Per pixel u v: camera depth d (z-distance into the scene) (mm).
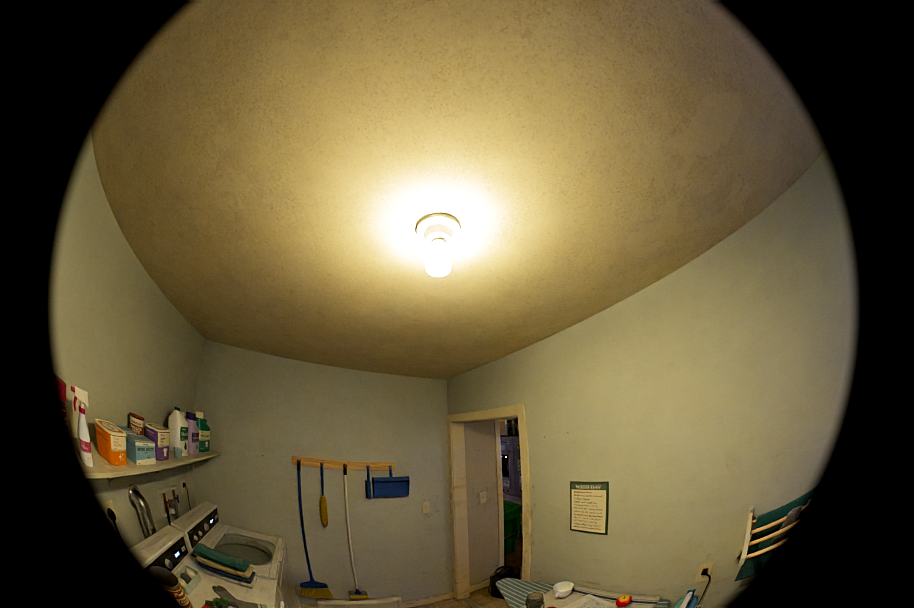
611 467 863
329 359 1757
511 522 2510
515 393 1577
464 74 296
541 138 406
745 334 480
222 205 453
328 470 1562
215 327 1196
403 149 429
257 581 412
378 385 2091
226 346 1512
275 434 1474
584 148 414
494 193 540
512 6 173
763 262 413
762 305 418
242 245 606
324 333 1277
